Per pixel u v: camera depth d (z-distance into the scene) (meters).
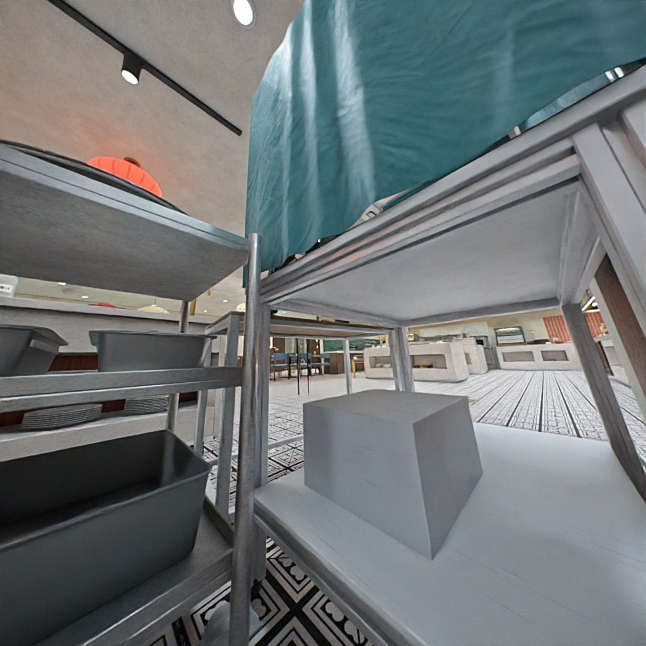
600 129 0.175
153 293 0.651
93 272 0.494
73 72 1.096
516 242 0.368
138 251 0.410
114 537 0.268
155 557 0.292
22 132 1.366
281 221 0.498
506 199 0.218
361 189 0.318
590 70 0.166
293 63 0.573
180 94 1.186
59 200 0.279
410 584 0.259
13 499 0.407
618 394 2.230
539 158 0.200
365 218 2.276
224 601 0.412
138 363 0.341
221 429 0.545
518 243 0.371
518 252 0.404
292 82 0.556
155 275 0.521
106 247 0.392
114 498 0.460
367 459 0.375
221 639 0.265
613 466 0.508
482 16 0.235
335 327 0.853
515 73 0.203
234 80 1.147
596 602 0.234
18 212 0.298
